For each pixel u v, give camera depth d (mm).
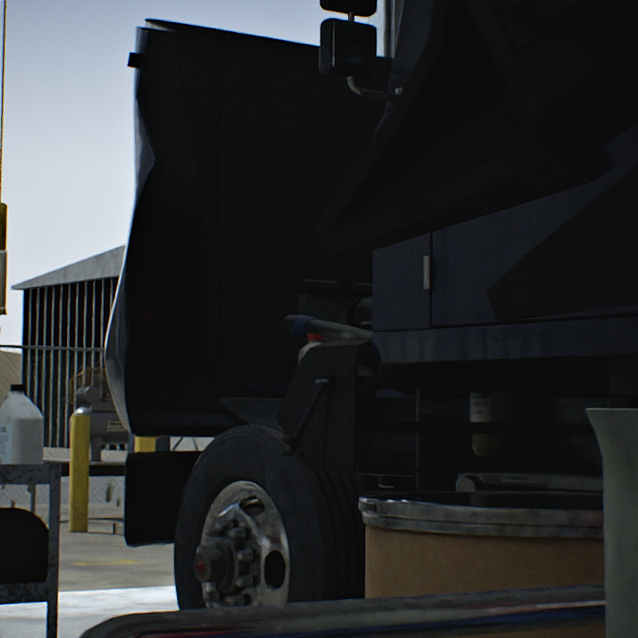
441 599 928
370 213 401
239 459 5906
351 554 5559
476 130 381
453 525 2195
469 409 6001
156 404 6883
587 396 5509
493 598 948
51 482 4890
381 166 397
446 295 4974
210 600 5894
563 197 4576
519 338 4697
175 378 6946
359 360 6944
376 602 904
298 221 7814
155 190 6640
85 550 12742
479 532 2174
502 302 477
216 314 7611
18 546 4846
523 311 473
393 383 5915
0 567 4812
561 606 973
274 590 5706
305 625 870
